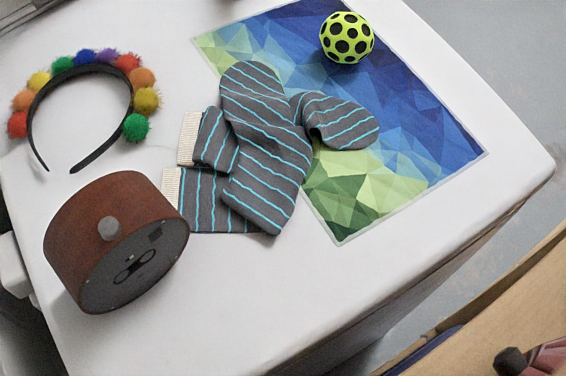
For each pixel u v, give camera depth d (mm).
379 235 453
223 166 472
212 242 443
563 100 1706
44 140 490
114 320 401
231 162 475
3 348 449
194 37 569
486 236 561
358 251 444
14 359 464
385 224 459
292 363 454
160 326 402
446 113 529
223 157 477
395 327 1254
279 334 404
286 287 425
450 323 1072
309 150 480
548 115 1658
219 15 592
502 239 1393
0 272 430
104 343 391
